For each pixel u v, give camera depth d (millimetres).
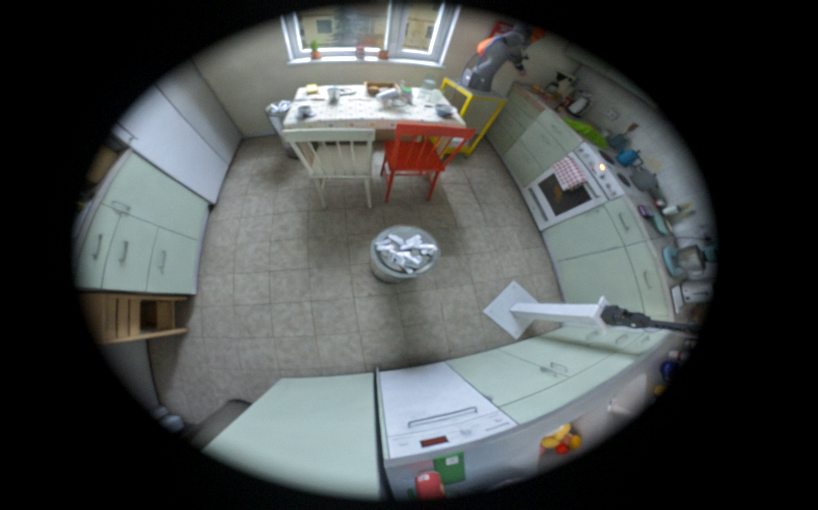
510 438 351
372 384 886
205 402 859
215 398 891
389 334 1244
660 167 802
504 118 1663
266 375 1032
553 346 980
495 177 1877
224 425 628
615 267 976
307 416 571
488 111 1740
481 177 1844
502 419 451
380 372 1049
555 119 1129
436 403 639
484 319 1351
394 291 1351
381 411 614
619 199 886
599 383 473
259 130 1657
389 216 1552
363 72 1197
